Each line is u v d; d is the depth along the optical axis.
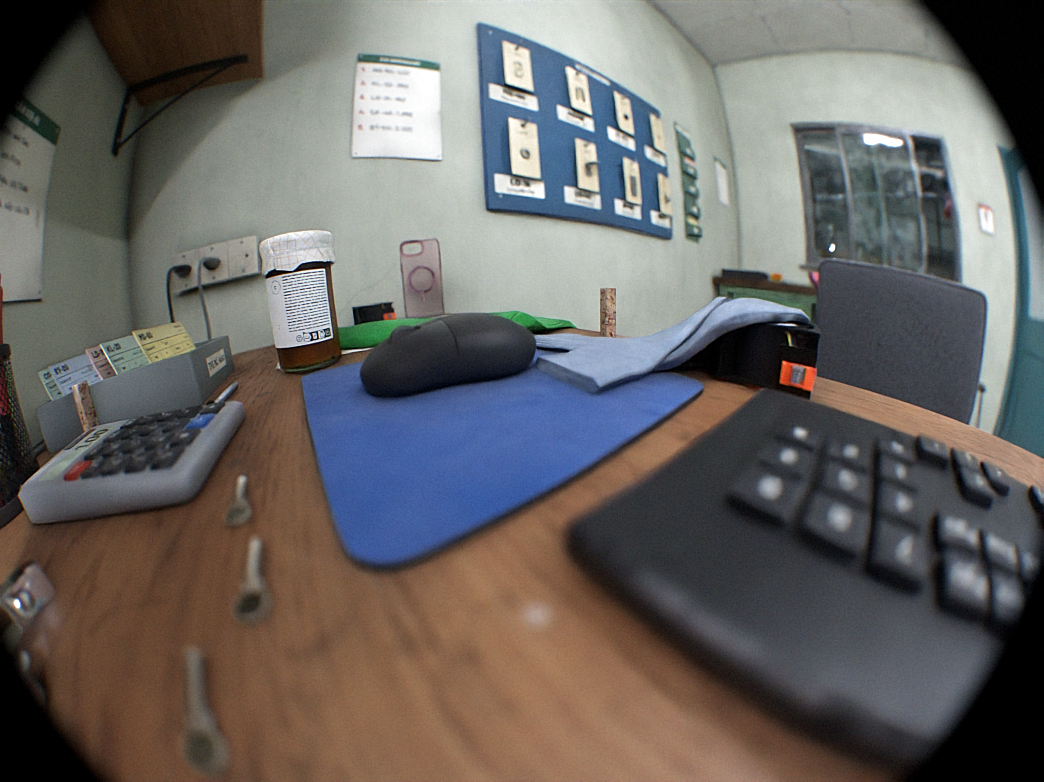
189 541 0.061
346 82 0.451
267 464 0.110
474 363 0.173
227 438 0.124
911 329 0.261
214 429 0.115
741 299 0.181
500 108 0.649
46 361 0.101
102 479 0.057
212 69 0.226
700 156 1.280
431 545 0.069
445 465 0.104
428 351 0.165
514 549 0.072
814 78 0.739
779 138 1.198
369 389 0.167
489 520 0.079
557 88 0.716
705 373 0.193
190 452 0.091
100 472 0.059
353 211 0.566
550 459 0.104
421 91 0.545
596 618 0.052
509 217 0.773
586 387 0.163
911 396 0.271
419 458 0.109
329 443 0.121
